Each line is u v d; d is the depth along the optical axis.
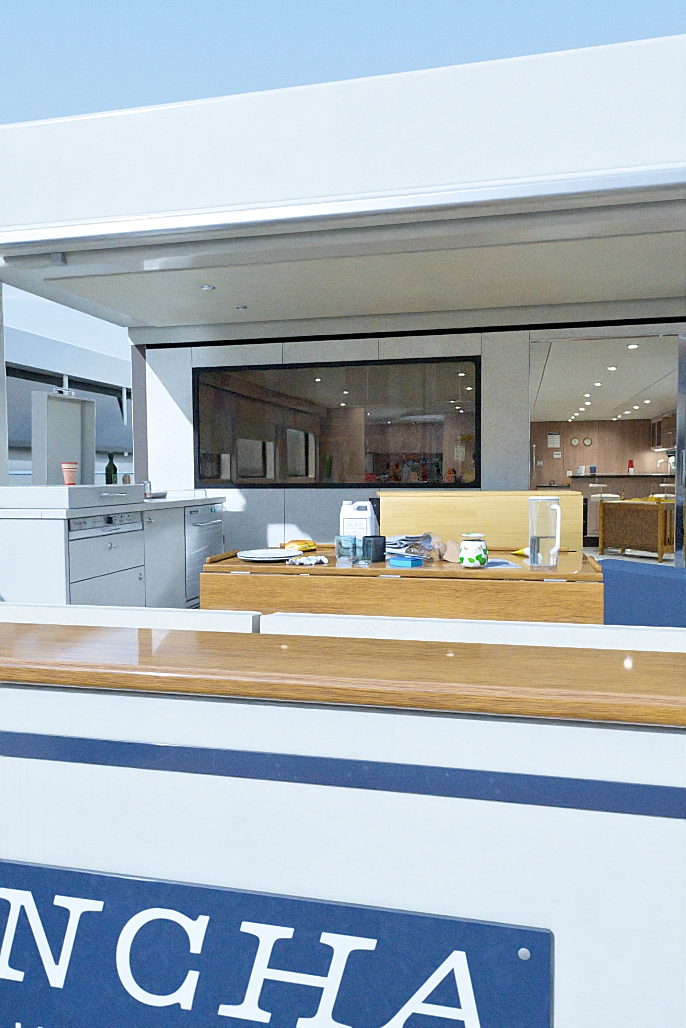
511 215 3.125
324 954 0.921
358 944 0.910
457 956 0.882
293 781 0.922
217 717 0.945
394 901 0.905
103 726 0.984
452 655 0.997
